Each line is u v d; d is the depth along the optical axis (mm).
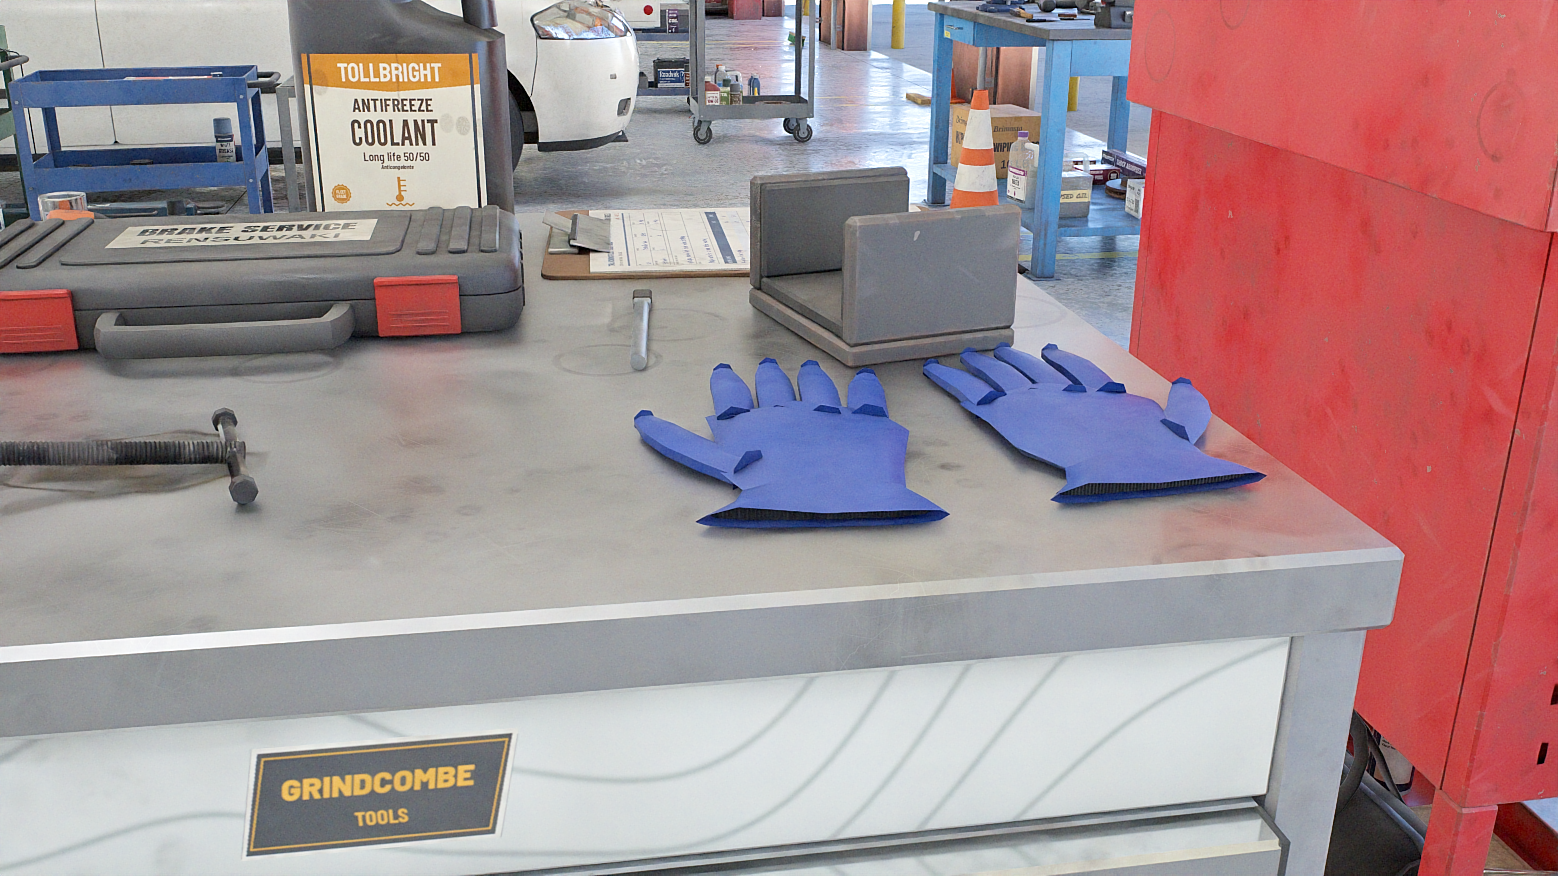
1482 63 1113
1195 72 1590
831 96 10980
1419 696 1299
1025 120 6480
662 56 13842
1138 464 645
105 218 1045
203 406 742
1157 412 703
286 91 4657
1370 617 593
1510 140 1086
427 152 1042
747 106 8620
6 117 5208
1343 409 1398
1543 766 1246
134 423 717
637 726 566
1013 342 850
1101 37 5260
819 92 11213
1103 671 596
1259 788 632
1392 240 1303
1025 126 6490
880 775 595
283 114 4680
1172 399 732
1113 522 610
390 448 687
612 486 644
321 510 616
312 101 1029
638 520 608
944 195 6964
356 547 581
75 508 616
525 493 635
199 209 6261
